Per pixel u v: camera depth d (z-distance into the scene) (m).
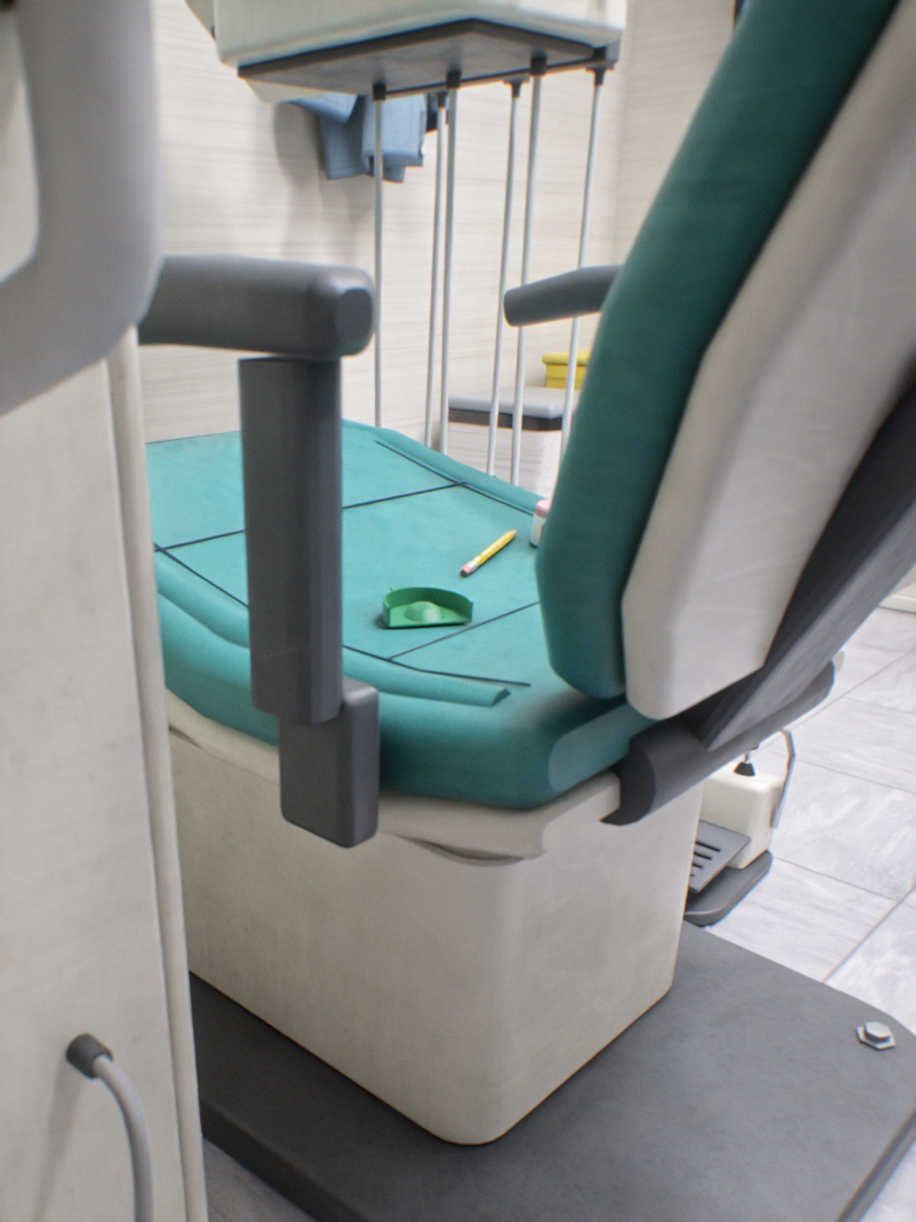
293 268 0.447
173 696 0.756
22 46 0.266
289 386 0.475
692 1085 0.877
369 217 1.885
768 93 0.365
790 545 0.538
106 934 0.535
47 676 0.464
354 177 1.834
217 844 0.918
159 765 0.526
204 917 0.973
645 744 0.624
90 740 0.491
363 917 0.803
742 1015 0.958
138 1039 0.575
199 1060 0.914
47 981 0.517
